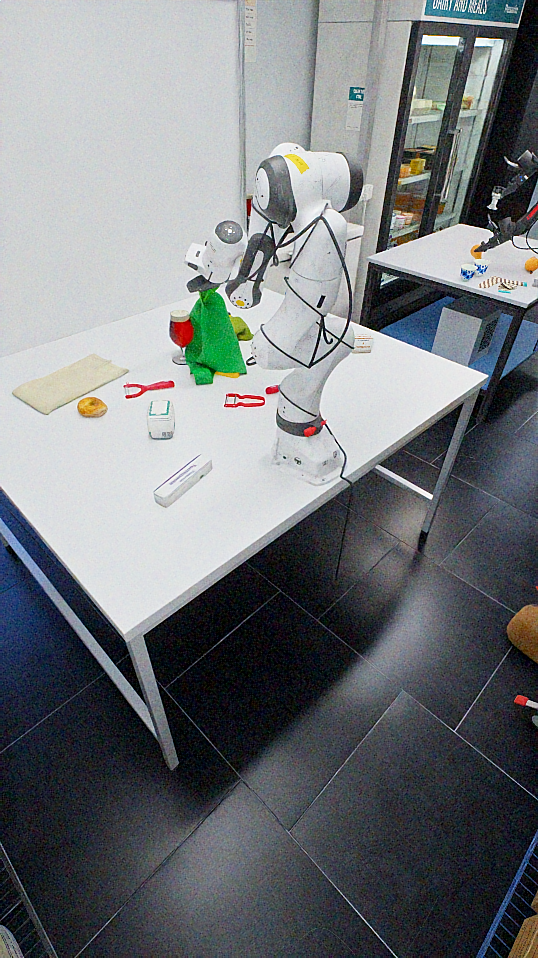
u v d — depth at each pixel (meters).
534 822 1.439
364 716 1.661
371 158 3.055
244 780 1.512
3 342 1.778
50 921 1.262
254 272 1.111
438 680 1.760
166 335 1.952
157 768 1.533
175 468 1.337
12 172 1.545
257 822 1.430
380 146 2.982
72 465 1.341
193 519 1.193
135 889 1.313
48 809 1.447
